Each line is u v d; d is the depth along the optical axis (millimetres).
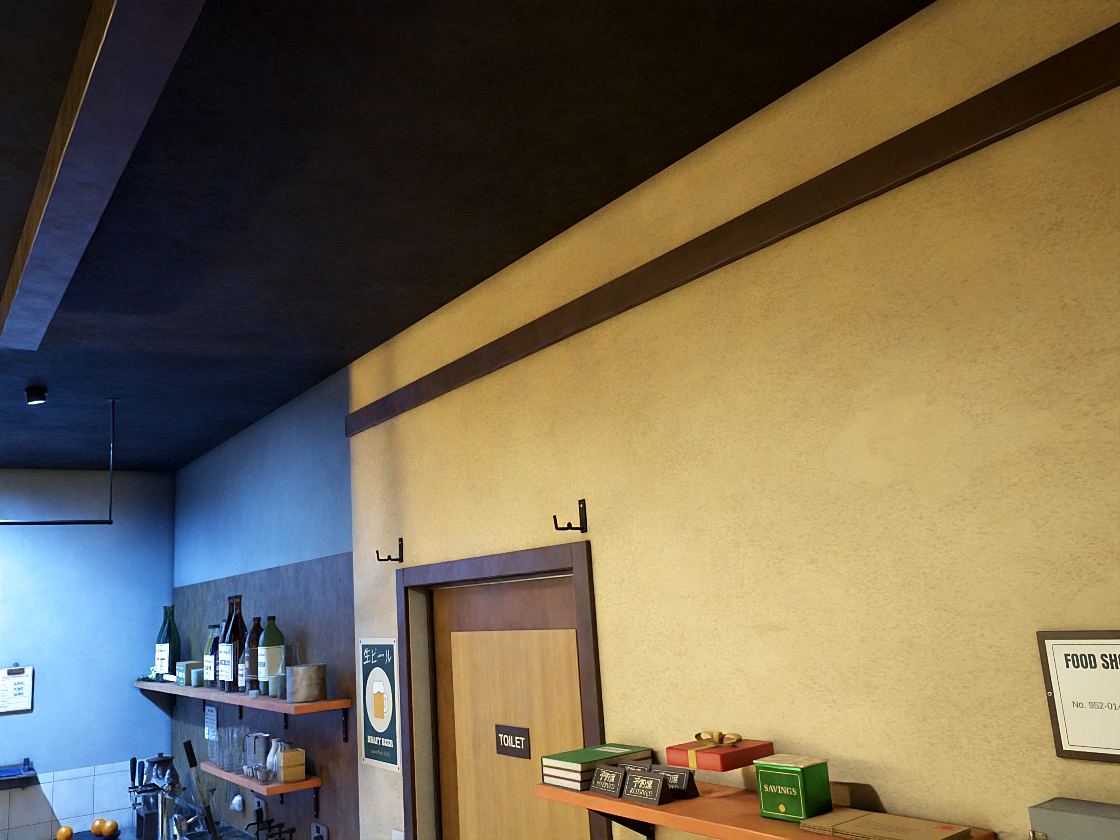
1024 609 1327
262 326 2927
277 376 3545
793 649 1664
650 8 1469
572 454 2253
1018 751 1323
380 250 2378
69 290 2503
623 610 2060
